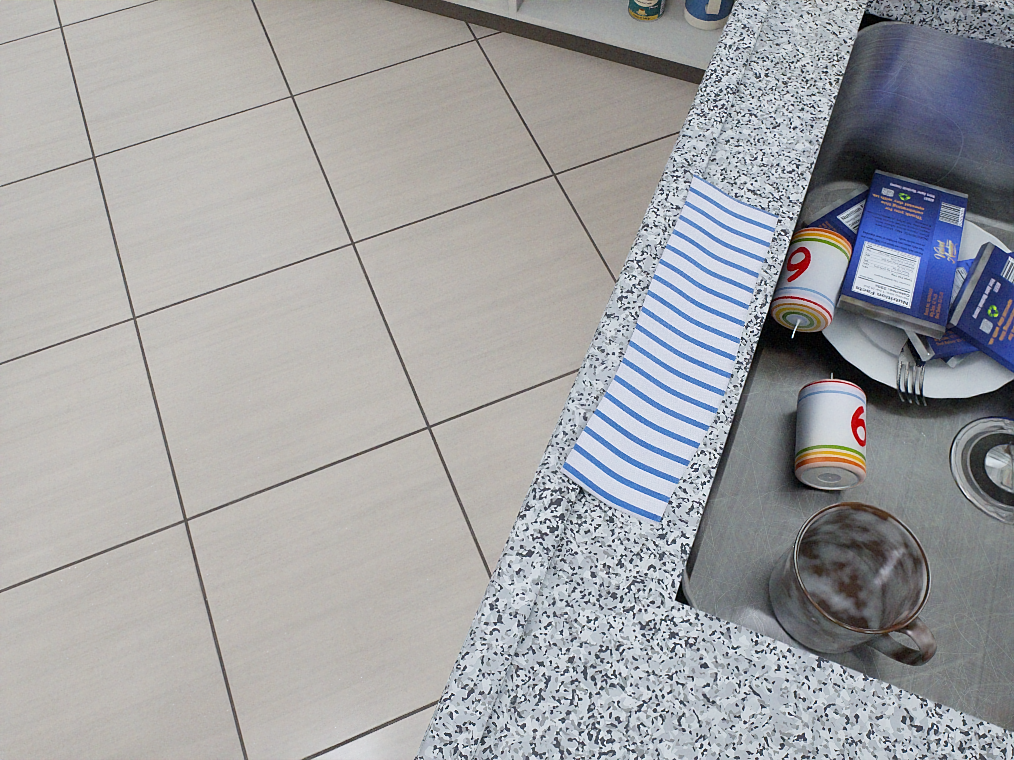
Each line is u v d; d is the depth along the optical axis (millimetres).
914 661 566
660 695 416
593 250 1642
